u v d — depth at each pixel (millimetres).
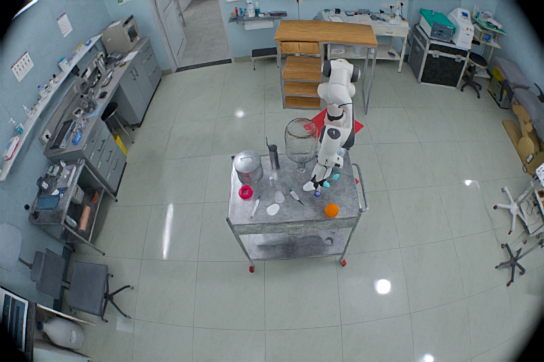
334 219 1511
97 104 2436
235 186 1683
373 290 2015
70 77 2471
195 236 2463
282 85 3006
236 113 3351
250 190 1628
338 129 1336
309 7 3290
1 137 1479
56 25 2001
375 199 2488
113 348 1847
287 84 3183
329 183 1627
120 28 2826
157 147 3180
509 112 3014
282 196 1610
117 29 2829
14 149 1559
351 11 3270
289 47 2570
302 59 3105
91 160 2310
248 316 2012
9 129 1581
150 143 3238
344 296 2024
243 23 3504
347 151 1697
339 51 3518
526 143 2330
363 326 1857
